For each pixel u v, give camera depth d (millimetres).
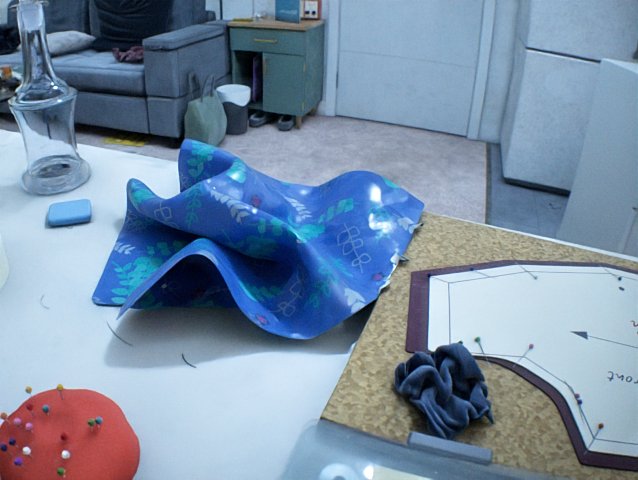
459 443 207
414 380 254
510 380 259
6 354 318
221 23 2843
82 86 2791
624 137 1189
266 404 278
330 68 2964
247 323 344
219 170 465
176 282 384
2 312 359
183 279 386
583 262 355
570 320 294
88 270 408
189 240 439
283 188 527
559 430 220
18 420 219
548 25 1759
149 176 572
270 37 2676
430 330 304
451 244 398
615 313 292
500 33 2377
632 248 1192
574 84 1797
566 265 354
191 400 283
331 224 438
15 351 321
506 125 2347
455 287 342
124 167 598
